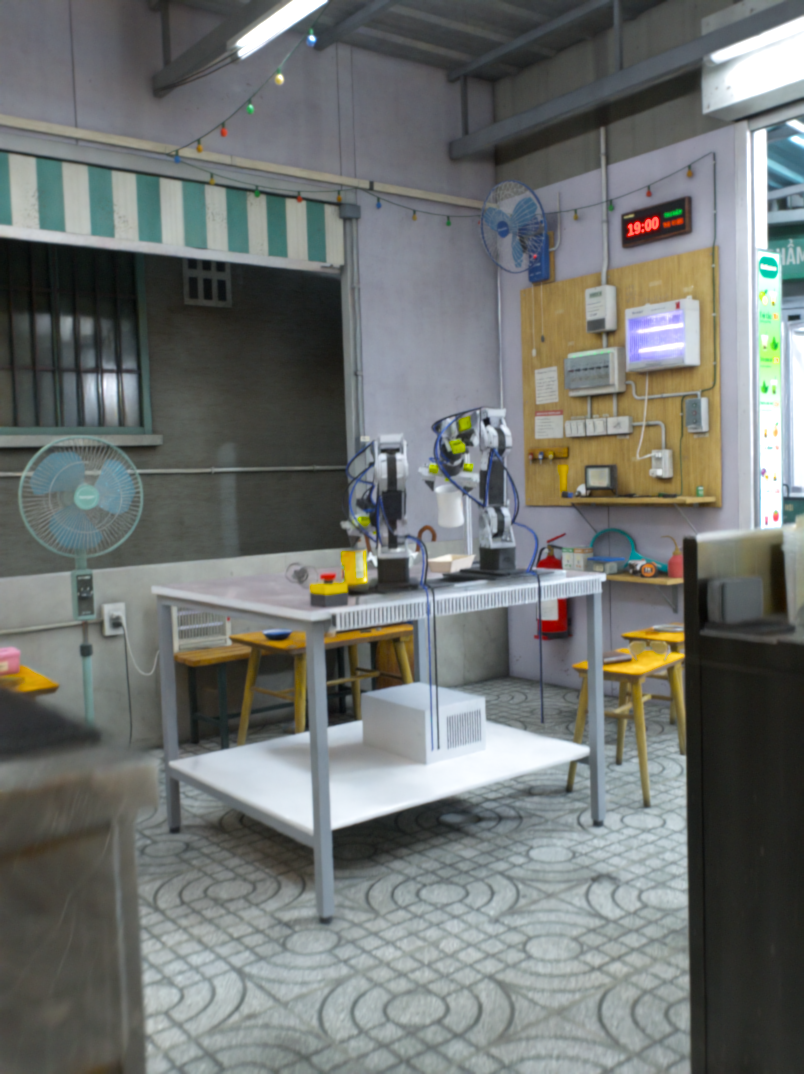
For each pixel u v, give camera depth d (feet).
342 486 19.008
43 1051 2.032
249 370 17.741
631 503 15.264
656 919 8.079
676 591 14.764
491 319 17.202
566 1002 6.876
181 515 17.043
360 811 8.611
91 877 2.082
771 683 4.807
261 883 9.042
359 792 9.121
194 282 17.037
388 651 14.110
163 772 12.543
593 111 15.420
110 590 13.276
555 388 16.329
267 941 7.915
